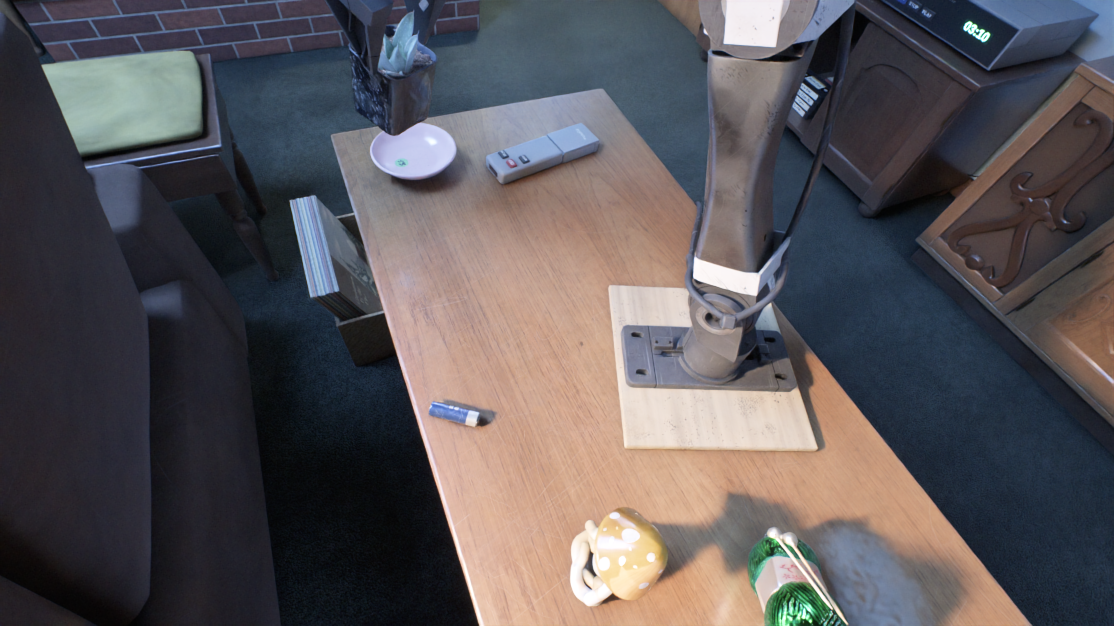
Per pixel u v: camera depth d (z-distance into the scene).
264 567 0.945
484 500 0.477
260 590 0.893
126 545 0.608
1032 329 1.476
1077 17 1.406
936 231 1.645
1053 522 1.285
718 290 0.460
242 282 1.463
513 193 0.716
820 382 0.586
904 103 1.597
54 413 0.462
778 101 0.322
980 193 1.501
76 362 0.530
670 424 0.529
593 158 0.777
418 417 0.517
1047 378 1.502
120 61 1.162
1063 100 1.276
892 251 1.794
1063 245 1.368
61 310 0.512
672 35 2.530
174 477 0.781
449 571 1.095
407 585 1.072
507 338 0.580
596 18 2.556
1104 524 1.294
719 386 0.550
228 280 1.463
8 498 0.384
